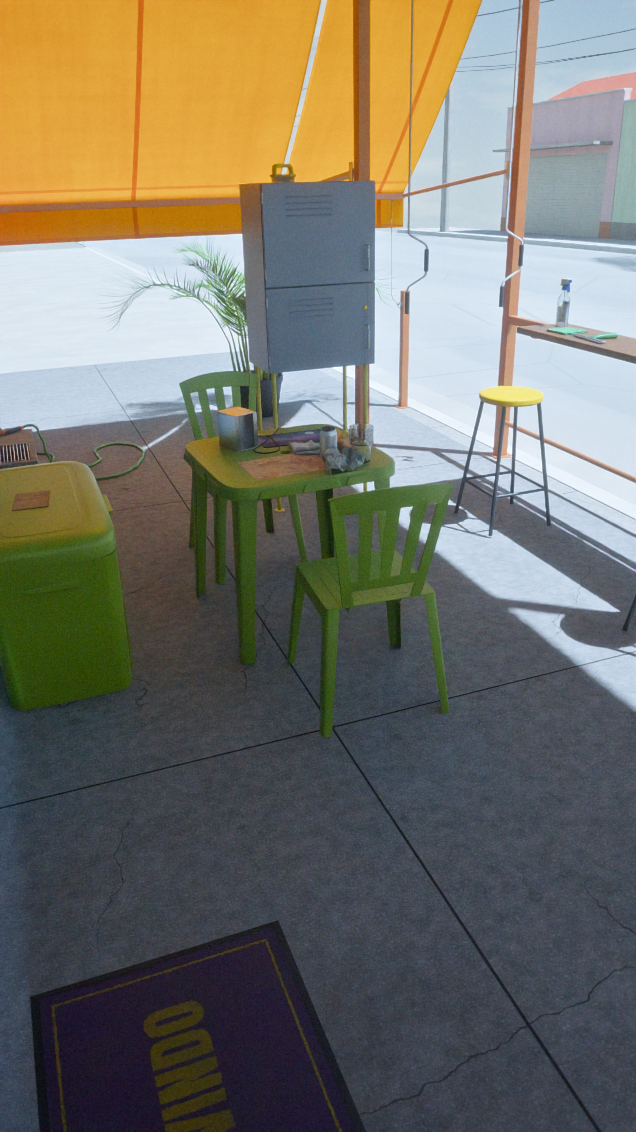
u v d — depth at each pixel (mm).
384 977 1859
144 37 4340
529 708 2807
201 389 3871
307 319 4156
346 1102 1596
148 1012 1784
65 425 6400
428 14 4682
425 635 3281
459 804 2380
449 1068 1658
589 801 2376
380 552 2958
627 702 2824
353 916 2020
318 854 2213
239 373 3930
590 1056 1672
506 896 2065
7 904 2074
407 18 4670
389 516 2401
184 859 2207
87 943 1961
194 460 3154
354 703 2860
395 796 2418
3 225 5171
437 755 2588
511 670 3030
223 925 2004
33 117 4588
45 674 2823
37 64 4307
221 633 3334
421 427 6097
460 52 4965
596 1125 1544
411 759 2573
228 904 2063
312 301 4127
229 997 1815
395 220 6069
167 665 3118
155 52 4434
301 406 6767
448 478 5025
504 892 2077
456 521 4381
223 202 5570
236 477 2925
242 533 2907
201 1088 1626
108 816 2366
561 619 3374
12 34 4125
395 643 3219
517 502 4622
